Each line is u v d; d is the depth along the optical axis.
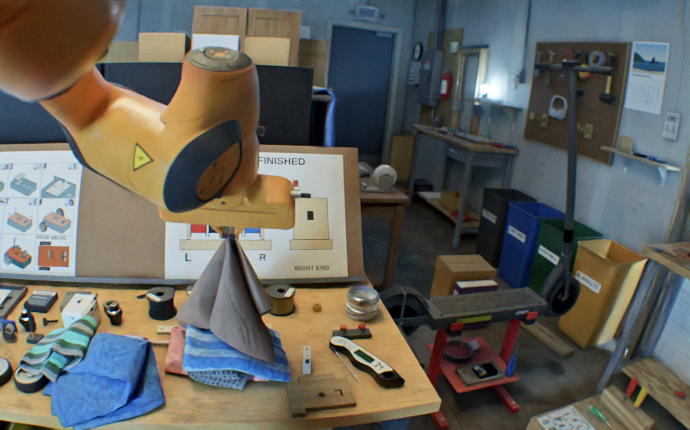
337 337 0.726
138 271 0.830
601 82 2.327
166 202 0.355
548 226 2.436
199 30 2.646
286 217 0.569
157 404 0.513
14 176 0.781
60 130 0.901
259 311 0.634
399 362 0.695
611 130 2.274
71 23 0.156
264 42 1.185
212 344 0.614
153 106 0.369
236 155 0.408
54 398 0.460
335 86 5.452
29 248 0.763
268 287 0.822
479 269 2.274
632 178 2.144
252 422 0.527
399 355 0.715
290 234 0.939
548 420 1.409
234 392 0.580
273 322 0.778
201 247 0.879
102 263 0.810
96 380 0.495
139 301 0.777
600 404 1.477
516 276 2.771
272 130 1.054
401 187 5.248
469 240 3.661
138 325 0.699
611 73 1.163
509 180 3.413
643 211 2.061
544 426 1.378
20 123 0.860
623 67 2.132
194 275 0.862
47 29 0.146
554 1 2.711
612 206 2.304
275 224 0.585
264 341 0.628
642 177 2.068
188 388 0.570
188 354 0.576
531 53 3.049
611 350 2.069
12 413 0.426
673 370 1.688
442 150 4.640
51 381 0.502
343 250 0.964
